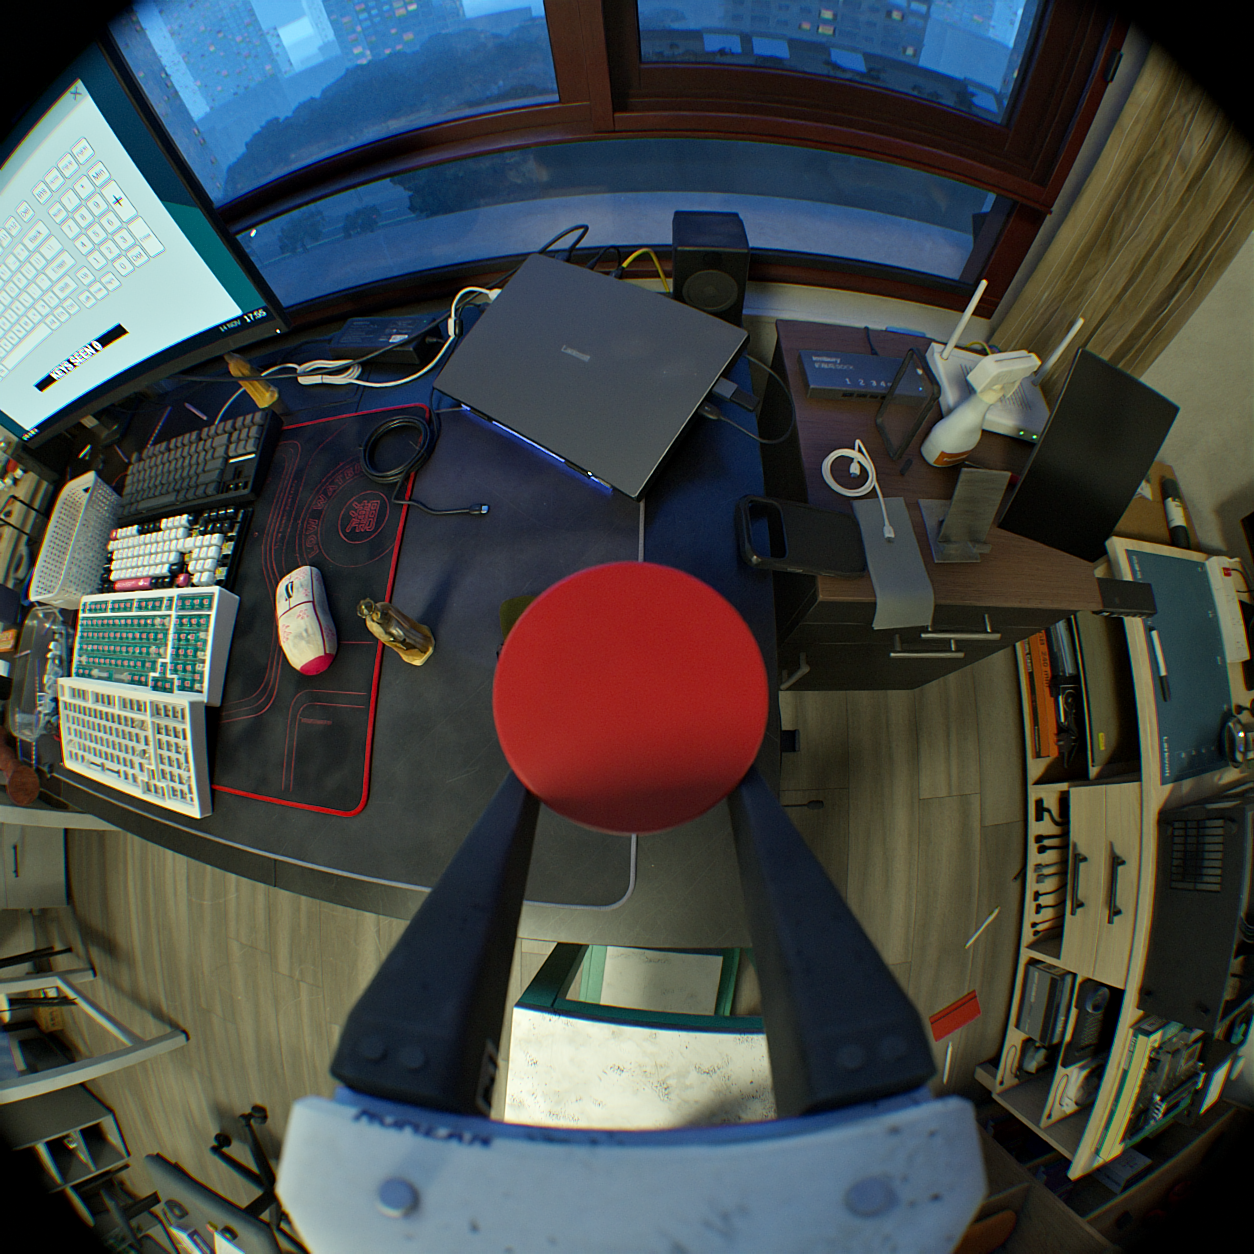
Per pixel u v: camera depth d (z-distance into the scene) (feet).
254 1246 1.329
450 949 0.274
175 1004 3.366
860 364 1.978
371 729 1.604
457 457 1.889
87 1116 2.187
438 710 1.621
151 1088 2.953
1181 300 1.282
